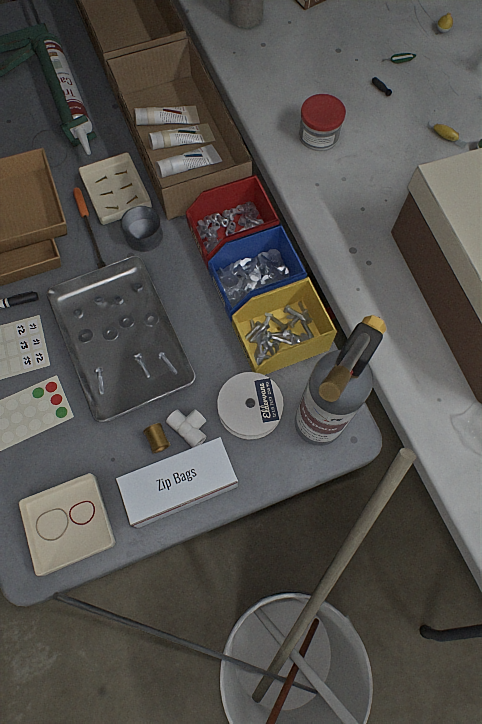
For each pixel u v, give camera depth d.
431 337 0.894
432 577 1.443
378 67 1.122
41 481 0.801
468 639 1.389
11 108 1.073
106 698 1.335
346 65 1.124
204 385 0.859
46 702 1.332
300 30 1.161
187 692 1.341
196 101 1.079
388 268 0.943
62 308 0.906
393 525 1.491
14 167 0.944
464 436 0.831
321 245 0.960
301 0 1.181
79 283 0.908
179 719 1.320
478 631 1.200
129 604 1.413
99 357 0.874
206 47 1.142
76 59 1.124
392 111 1.078
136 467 0.809
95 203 0.987
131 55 1.016
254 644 1.376
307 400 0.687
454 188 0.802
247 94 1.093
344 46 1.144
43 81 1.101
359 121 1.068
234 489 0.798
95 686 1.345
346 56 1.134
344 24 1.169
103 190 0.998
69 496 0.790
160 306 0.891
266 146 1.043
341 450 0.821
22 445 0.821
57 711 1.325
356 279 0.934
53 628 1.391
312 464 0.813
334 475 0.811
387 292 0.925
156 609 1.408
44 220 0.922
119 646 1.377
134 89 1.082
